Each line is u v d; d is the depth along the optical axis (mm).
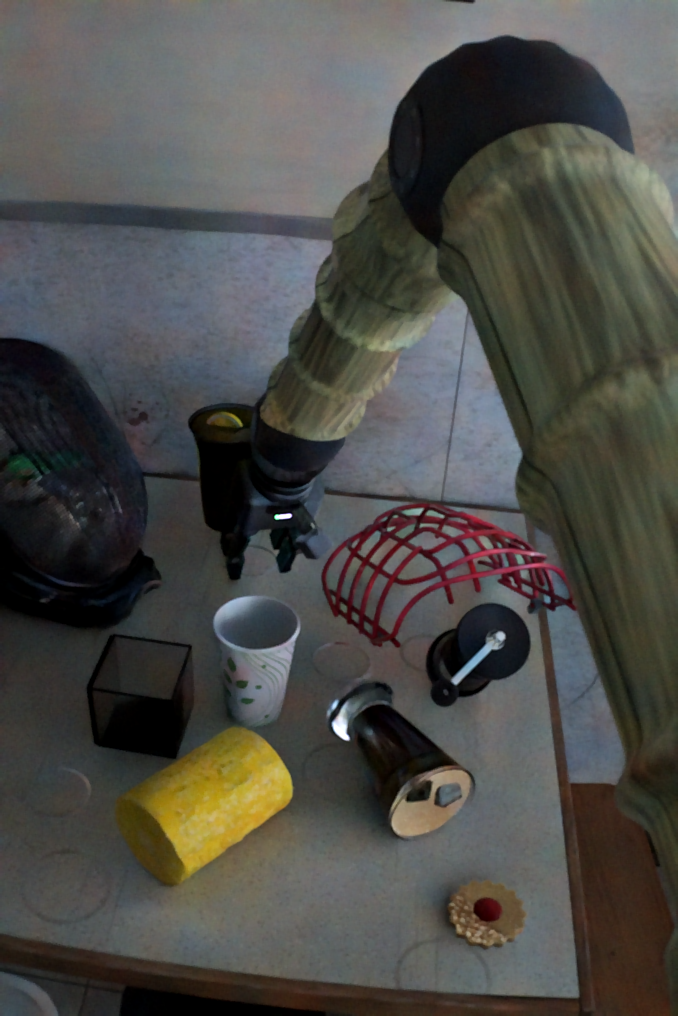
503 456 1269
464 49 418
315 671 1001
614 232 349
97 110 1060
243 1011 1362
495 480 1289
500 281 367
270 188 1102
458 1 954
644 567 285
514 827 844
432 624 1079
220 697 958
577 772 1575
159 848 736
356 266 571
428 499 1312
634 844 1194
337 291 626
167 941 718
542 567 955
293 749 907
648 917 1096
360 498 1287
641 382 304
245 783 775
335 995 691
